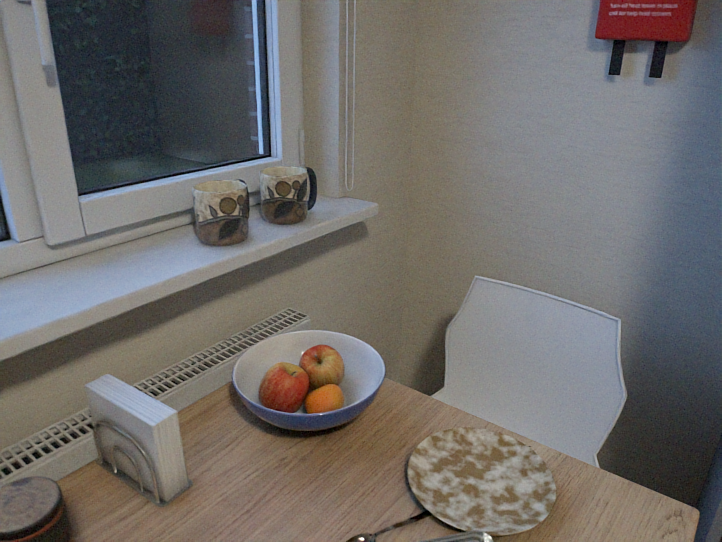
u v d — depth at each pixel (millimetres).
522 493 720
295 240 1071
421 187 1536
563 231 1326
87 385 724
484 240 1465
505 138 1345
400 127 1449
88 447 807
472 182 1435
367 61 1270
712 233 1130
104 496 709
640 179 1185
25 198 840
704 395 1236
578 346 1146
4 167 805
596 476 759
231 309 1116
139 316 942
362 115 1305
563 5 1173
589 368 1133
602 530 672
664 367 1273
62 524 537
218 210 961
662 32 1042
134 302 812
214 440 817
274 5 1123
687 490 1325
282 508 700
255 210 1205
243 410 886
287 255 1213
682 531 670
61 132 839
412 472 740
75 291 804
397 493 727
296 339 956
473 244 1489
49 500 532
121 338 923
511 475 752
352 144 1302
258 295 1170
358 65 1248
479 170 1413
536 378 1226
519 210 1379
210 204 956
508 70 1289
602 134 1205
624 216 1229
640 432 1357
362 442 820
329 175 1306
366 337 1574
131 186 988
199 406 893
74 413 884
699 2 1023
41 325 708
